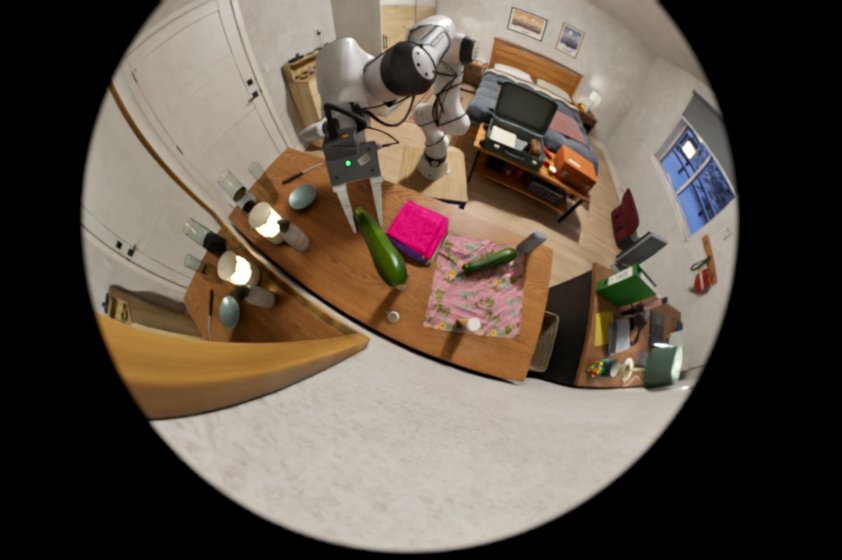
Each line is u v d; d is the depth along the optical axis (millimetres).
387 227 672
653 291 369
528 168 1422
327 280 574
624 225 1449
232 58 791
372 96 319
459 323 516
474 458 59
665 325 421
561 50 1753
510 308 533
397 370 243
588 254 1523
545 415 148
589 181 1197
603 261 1472
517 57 2271
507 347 472
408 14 1648
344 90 260
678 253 648
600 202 1887
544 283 569
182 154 768
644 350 406
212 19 388
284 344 94
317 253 618
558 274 1438
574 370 523
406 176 1045
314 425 55
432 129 792
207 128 920
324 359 120
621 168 1948
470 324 406
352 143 211
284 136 1780
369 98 323
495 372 435
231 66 830
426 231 633
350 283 573
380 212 393
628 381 347
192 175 921
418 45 236
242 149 1364
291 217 685
